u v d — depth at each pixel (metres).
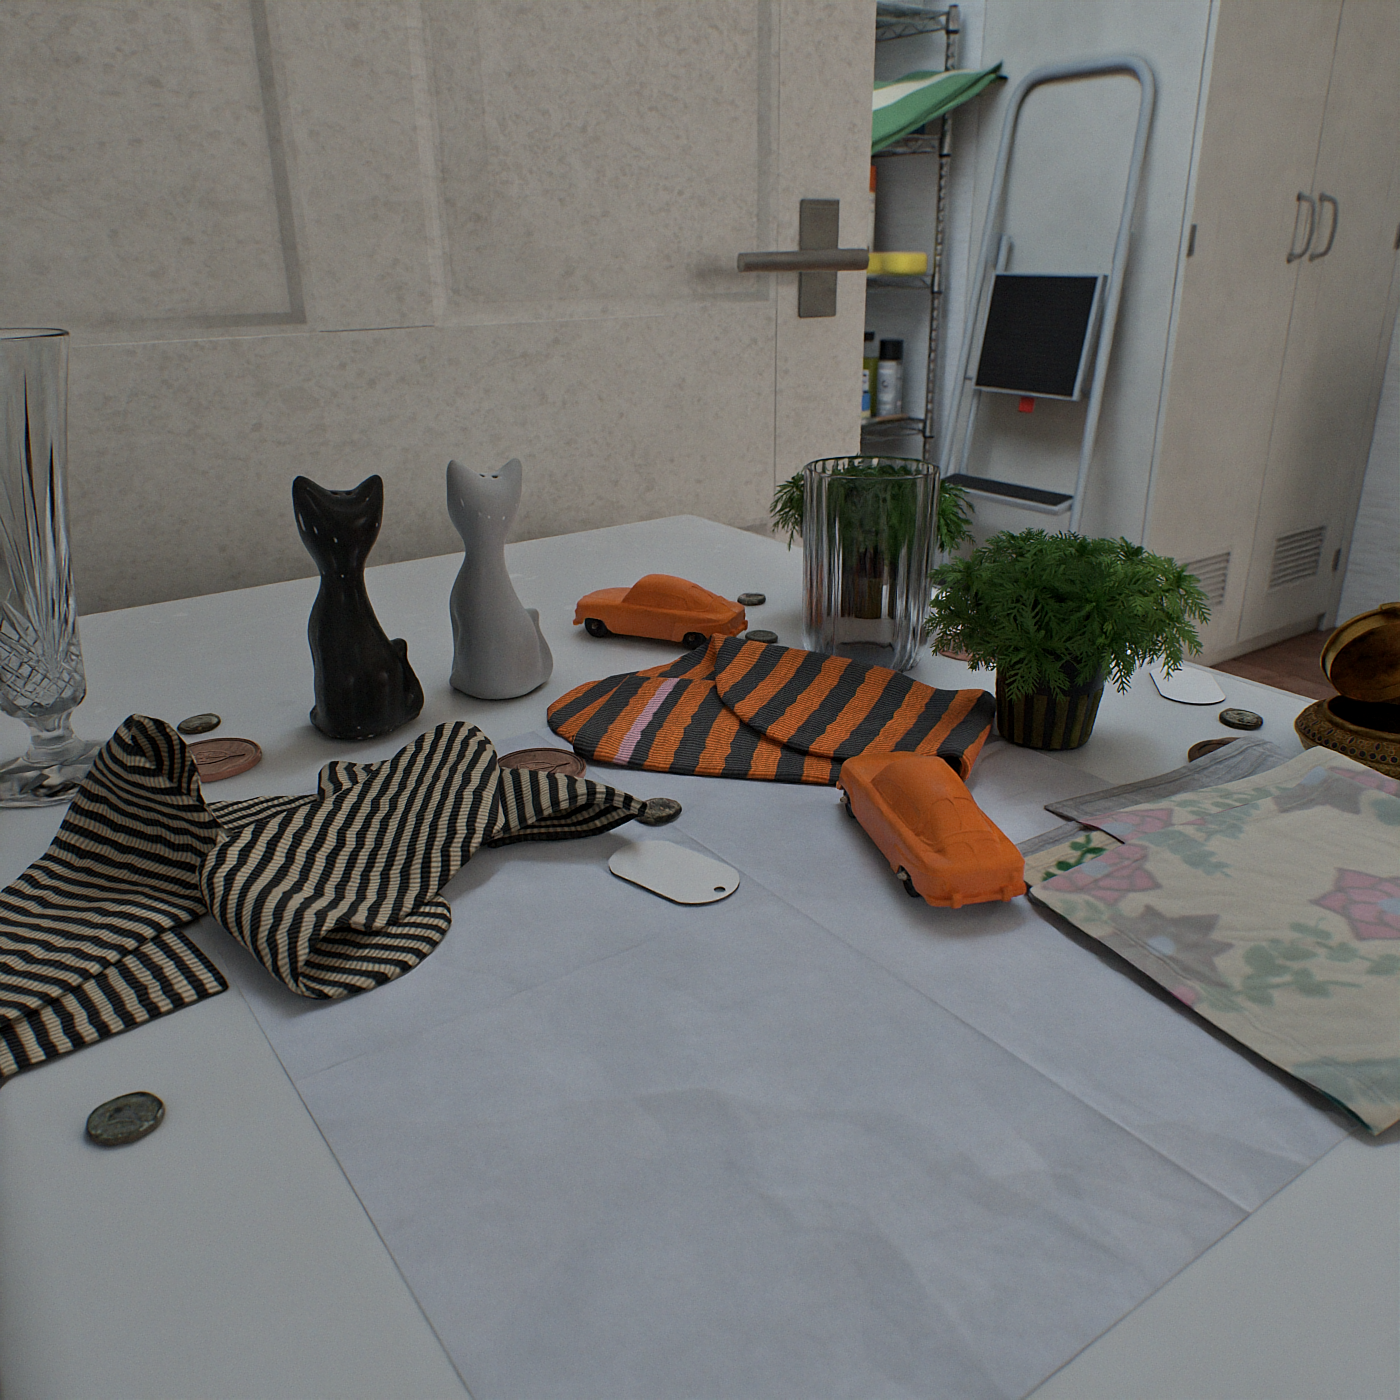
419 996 0.341
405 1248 0.256
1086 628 0.455
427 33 0.832
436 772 0.438
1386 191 2.791
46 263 0.743
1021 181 2.711
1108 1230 0.258
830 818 0.442
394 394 0.885
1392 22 2.603
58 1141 0.288
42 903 0.386
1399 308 2.981
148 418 0.797
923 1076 0.306
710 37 0.941
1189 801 0.430
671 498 1.049
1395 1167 0.275
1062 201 2.635
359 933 0.366
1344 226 2.732
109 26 0.723
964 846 0.374
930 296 3.010
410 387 0.890
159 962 0.354
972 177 2.819
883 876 0.401
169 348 0.792
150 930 0.366
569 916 0.380
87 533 0.798
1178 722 0.524
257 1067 0.313
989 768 0.481
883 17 2.581
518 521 0.973
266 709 0.553
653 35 0.915
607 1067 0.311
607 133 0.918
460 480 0.527
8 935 0.364
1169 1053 0.313
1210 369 2.592
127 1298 0.245
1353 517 3.171
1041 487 2.860
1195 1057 0.312
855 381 1.124
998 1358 0.229
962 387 2.847
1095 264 2.602
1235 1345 0.231
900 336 3.126
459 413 0.917
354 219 0.832
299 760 0.498
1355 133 2.647
